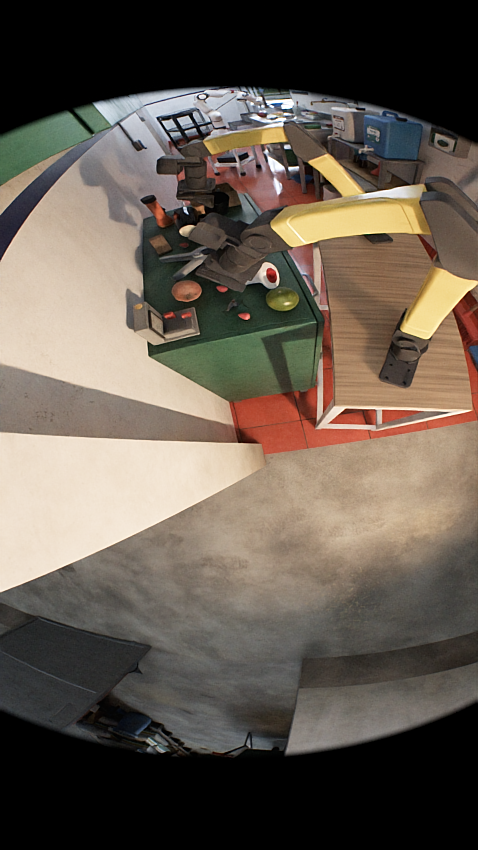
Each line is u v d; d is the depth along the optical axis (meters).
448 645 0.884
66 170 0.329
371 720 0.416
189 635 1.405
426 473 1.241
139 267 0.719
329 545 1.313
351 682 0.813
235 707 1.162
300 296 0.601
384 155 0.655
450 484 1.195
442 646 0.899
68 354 0.397
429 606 1.074
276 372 0.987
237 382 1.066
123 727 0.988
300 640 1.228
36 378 0.326
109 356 0.512
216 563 1.446
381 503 1.281
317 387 1.333
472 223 0.123
